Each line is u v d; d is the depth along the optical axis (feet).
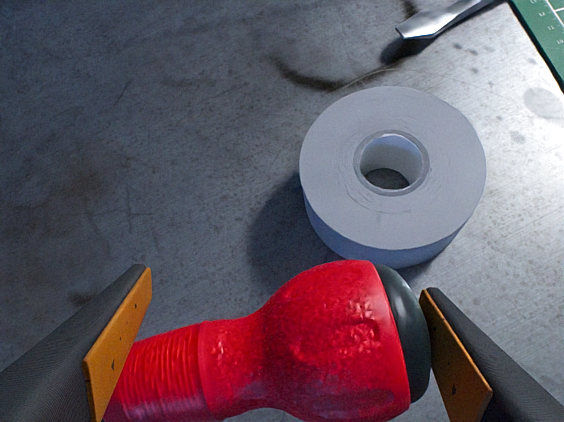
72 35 1.140
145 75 1.057
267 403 0.323
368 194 0.737
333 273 0.325
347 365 0.282
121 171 0.969
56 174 0.989
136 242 0.902
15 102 1.084
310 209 0.771
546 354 0.729
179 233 0.897
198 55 1.057
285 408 0.316
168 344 0.335
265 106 0.979
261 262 0.852
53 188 0.977
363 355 0.282
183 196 0.926
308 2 1.072
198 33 1.083
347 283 0.308
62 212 0.952
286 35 1.043
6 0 1.228
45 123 1.046
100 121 1.026
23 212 0.965
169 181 0.943
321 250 0.845
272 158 0.930
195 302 0.841
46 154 1.013
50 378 0.224
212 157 0.950
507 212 0.823
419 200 0.721
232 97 1.000
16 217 0.963
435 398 0.728
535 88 0.908
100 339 0.264
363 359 0.282
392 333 0.287
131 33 1.113
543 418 0.224
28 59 1.131
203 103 1.004
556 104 0.888
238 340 0.326
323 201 0.743
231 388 0.316
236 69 1.027
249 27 1.068
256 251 0.861
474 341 0.291
